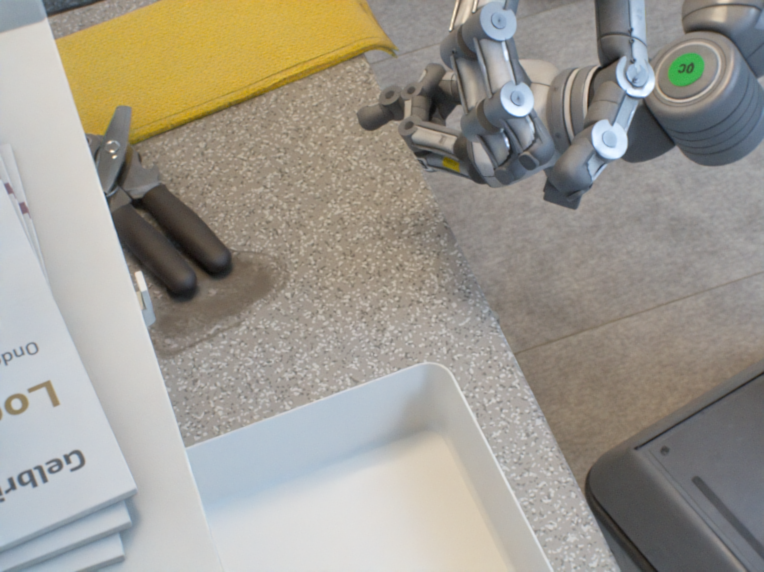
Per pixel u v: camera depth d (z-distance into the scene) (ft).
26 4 1.178
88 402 2.016
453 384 3.667
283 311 4.084
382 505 3.702
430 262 4.140
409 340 3.995
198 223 4.202
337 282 4.126
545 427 3.809
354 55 4.611
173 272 4.109
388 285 4.106
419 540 3.639
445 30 9.018
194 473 3.666
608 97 2.494
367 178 4.333
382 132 4.431
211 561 1.911
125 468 1.952
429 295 4.075
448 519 3.665
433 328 4.012
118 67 4.657
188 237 4.178
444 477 3.733
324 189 4.323
